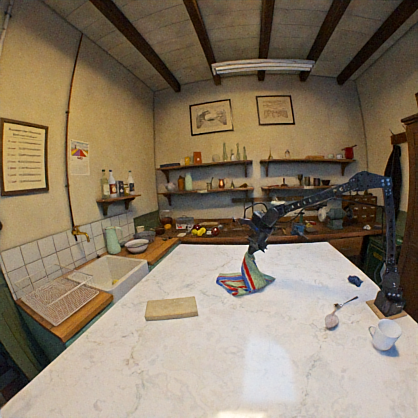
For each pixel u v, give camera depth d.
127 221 1.789
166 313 0.598
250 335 0.499
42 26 0.510
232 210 2.352
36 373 0.492
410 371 0.184
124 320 0.569
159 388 0.302
